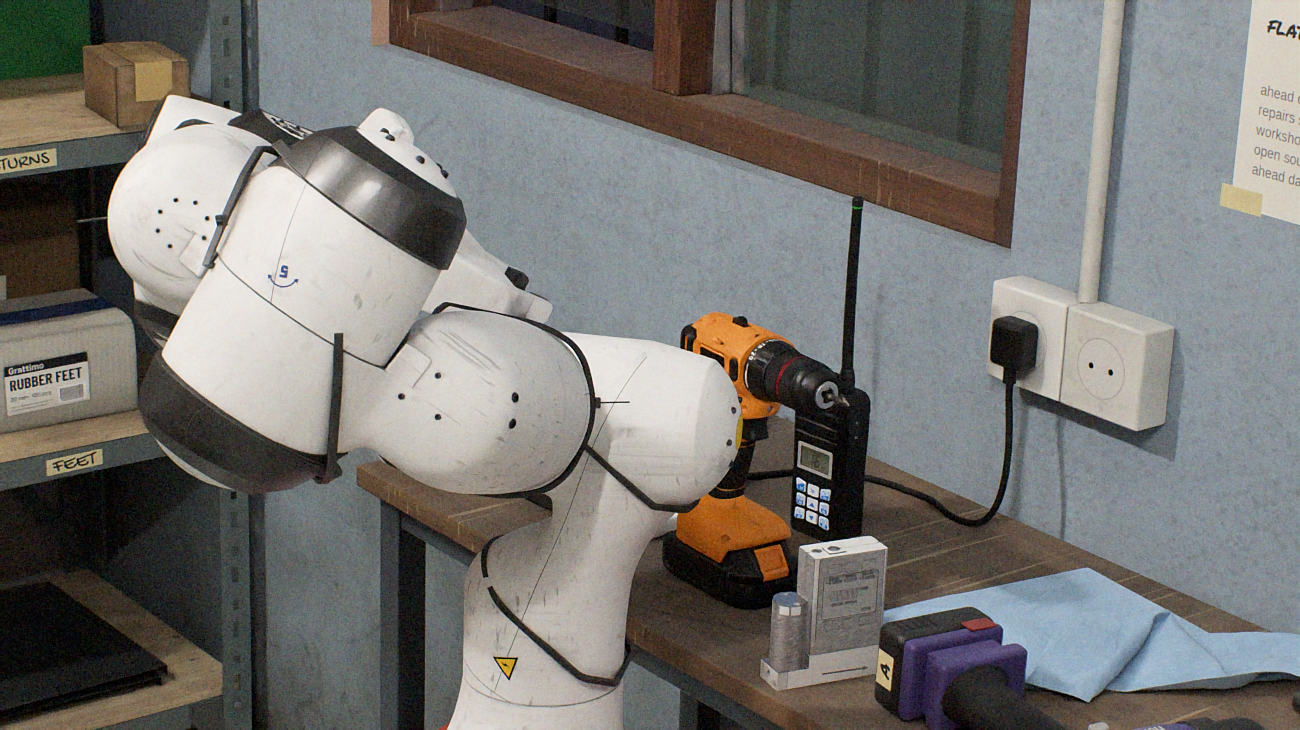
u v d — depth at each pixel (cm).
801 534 229.6
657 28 269.5
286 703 355.0
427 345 146.9
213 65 325.8
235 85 328.5
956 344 238.9
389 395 146.1
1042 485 233.3
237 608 354.2
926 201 242.2
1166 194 216.0
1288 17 203.0
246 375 141.2
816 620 199.0
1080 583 221.1
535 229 288.9
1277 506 212.4
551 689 176.2
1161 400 219.0
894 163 245.5
